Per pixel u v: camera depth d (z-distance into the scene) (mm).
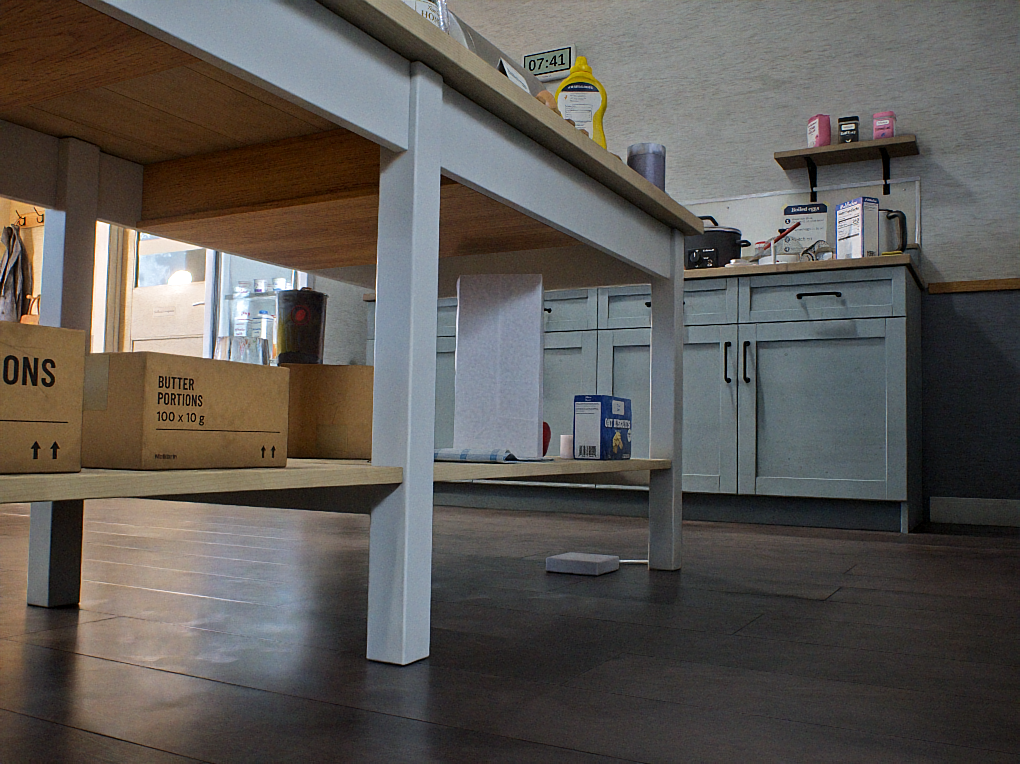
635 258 1850
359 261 1890
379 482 1087
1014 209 3364
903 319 2996
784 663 1166
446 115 1236
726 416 3252
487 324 1718
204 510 3376
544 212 1492
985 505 3342
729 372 3257
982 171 3422
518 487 3699
